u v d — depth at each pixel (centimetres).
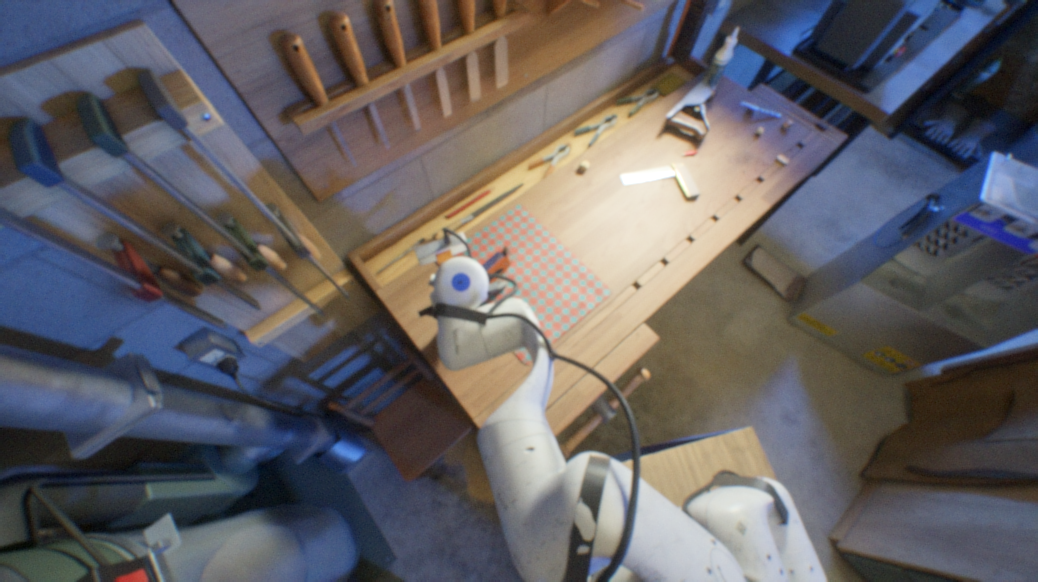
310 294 93.2
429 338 86.6
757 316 183.3
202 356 81.3
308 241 79.9
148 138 45.2
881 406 166.0
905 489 134.1
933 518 117.4
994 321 137.7
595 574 39.1
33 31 40.3
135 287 54.1
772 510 50.6
